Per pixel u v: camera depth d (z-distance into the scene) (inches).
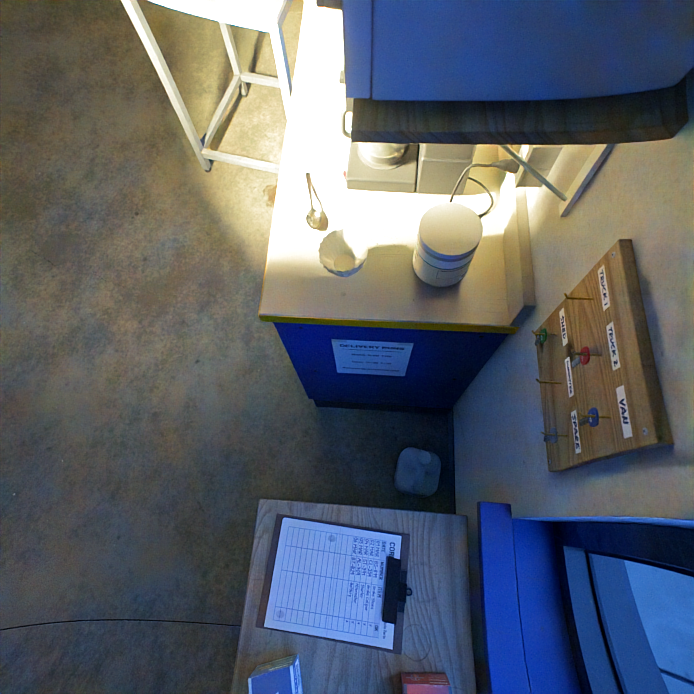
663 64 19.20
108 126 98.83
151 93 102.04
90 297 83.14
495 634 35.61
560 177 32.11
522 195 39.30
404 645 37.37
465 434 58.80
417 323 39.74
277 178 91.62
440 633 37.57
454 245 36.00
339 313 40.27
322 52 52.92
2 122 99.33
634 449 20.65
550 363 30.37
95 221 89.57
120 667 61.81
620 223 23.85
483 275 41.01
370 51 18.87
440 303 40.16
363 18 17.71
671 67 19.34
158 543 66.86
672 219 19.98
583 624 34.35
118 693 60.98
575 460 26.05
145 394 75.62
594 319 24.66
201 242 86.62
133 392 75.86
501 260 41.50
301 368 55.29
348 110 36.48
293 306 40.76
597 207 26.41
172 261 85.29
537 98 20.26
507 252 40.67
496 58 18.74
